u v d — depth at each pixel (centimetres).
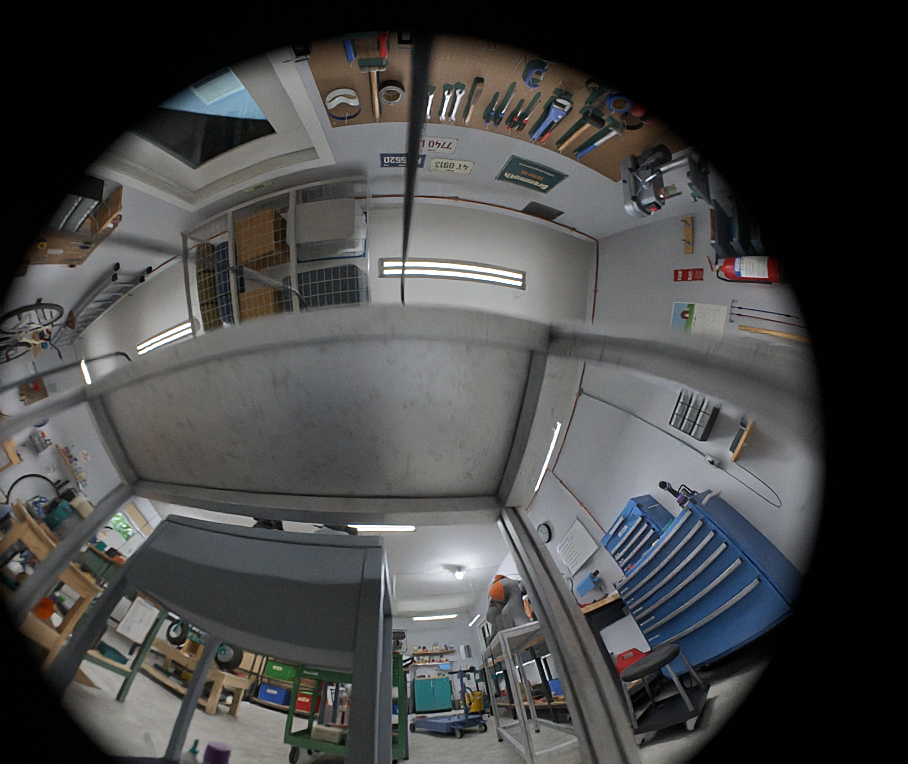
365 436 30.6
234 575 30.7
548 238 125.7
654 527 85.2
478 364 25.5
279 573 32.7
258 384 26.1
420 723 146.0
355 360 25.2
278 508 33.1
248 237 96.4
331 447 31.5
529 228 123.1
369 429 30.1
